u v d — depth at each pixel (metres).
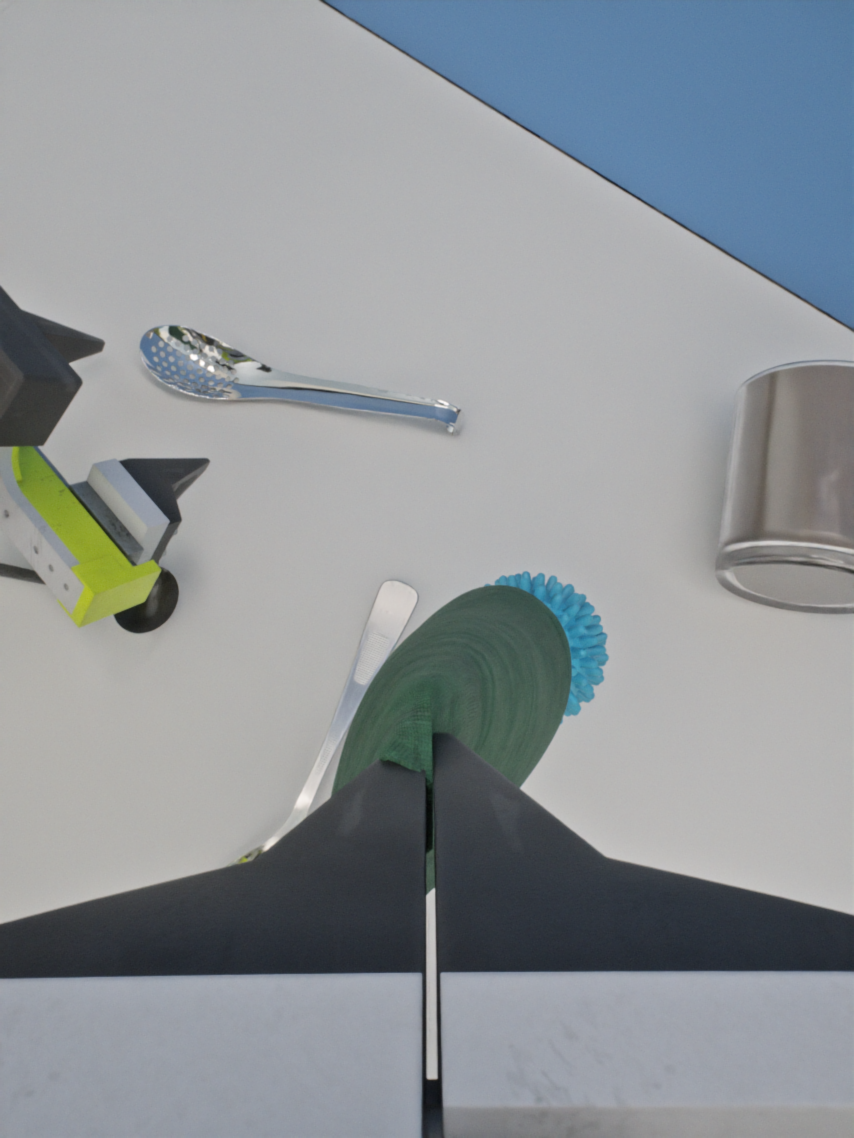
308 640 0.440
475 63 0.518
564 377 0.484
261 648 0.438
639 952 0.076
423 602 0.446
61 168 0.521
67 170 0.521
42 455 0.386
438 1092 0.082
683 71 0.434
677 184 0.492
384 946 0.076
